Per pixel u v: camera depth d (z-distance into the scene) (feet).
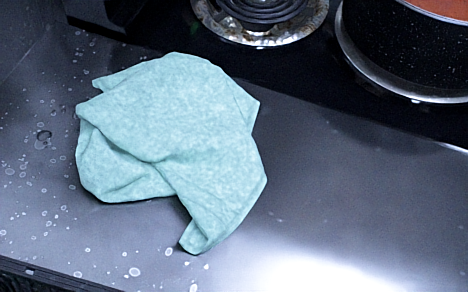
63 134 2.149
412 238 1.938
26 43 2.367
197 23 2.584
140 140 1.989
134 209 1.969
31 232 1.904
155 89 2.128
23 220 1.929
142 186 1.975
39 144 2.118
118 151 2.060
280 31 2.771
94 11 2.415
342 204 2.008
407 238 1.938
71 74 2.330
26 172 2.043
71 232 1.909
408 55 2.216
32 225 1.920
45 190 2.002
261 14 2.558
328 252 1.897
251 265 1.860
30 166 2.059
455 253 1.910
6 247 1.869
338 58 2.482
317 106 2.273
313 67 2.445
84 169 1.950
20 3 2.245
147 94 2.109
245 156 2.058
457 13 2.119
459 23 2.003
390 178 2.080
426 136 2.244
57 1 2.604
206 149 2.029
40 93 2.265
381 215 1.987
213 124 2.092
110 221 1.938
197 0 2.657
